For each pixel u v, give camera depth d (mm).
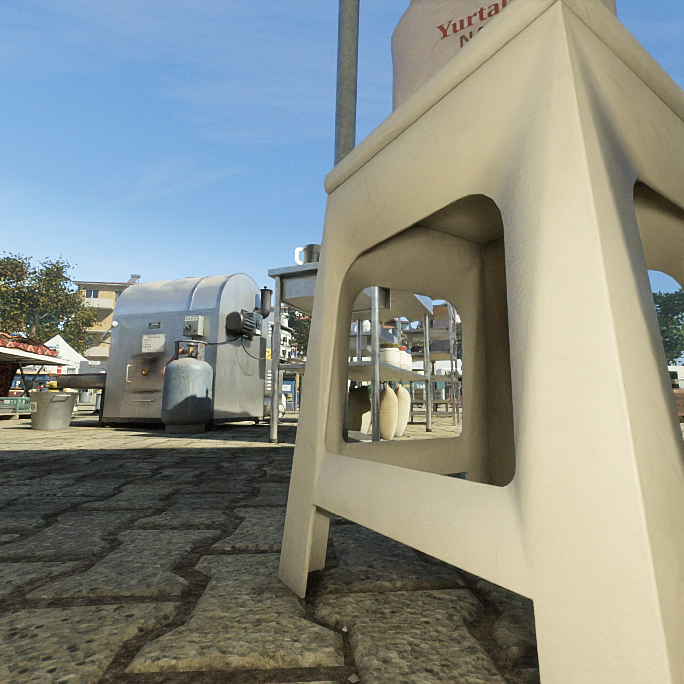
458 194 288
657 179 272
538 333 217
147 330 3010
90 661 281
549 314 214
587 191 208
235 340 3024
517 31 267
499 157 262
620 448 175
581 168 213
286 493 815
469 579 425
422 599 373
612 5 353
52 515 661
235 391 3020
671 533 174
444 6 415
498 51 279
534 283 225
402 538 276
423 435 2325
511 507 213
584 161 212
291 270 1949
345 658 293
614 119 250
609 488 176
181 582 408
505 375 581
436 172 313
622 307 197
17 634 314
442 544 247
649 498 170
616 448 177
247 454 1443
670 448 192
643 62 297
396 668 275
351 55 775
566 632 181
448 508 248
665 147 300
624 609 164
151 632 324
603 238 202
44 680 262
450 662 282
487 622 342
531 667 283
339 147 779
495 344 596
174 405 2453
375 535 555
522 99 254
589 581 177
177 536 548
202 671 277
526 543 203
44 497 772
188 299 2962
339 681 268
